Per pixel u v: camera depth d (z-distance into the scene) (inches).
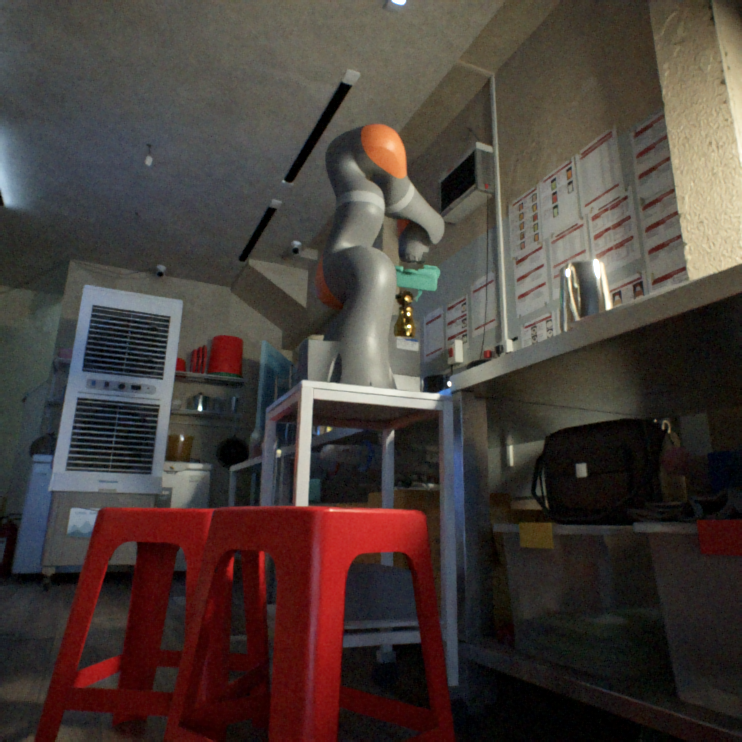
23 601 116.45
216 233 188.75
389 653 59.70
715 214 67.83
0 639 80.22
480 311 117.25
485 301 116.14
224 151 146.67
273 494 118.28
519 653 46.31
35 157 150.36
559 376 50.27
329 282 60.70
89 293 153.02
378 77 121.45
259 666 45.34
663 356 43.88
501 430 79.72
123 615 101.59
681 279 76.01
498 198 116.26
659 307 36.43
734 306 33.75
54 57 117.54
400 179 68.95
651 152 83.35
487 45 117.69
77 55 116.94
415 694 57.61
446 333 128.12
